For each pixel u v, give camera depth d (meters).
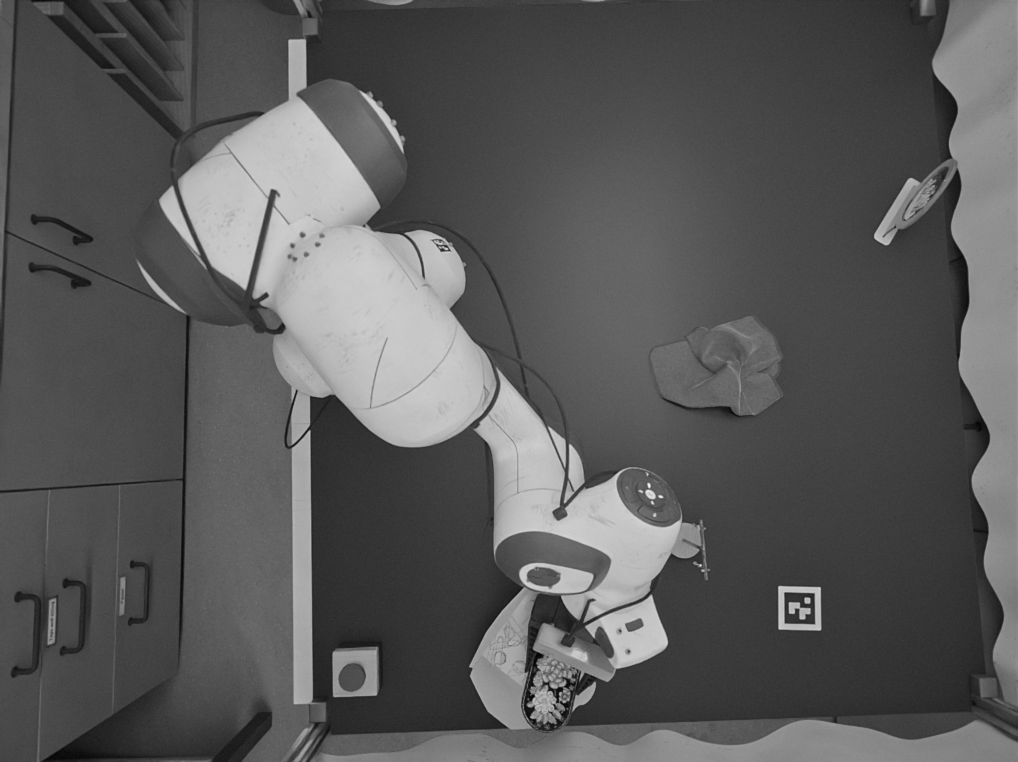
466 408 0.559
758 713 1.164
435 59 1.259
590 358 1.214
